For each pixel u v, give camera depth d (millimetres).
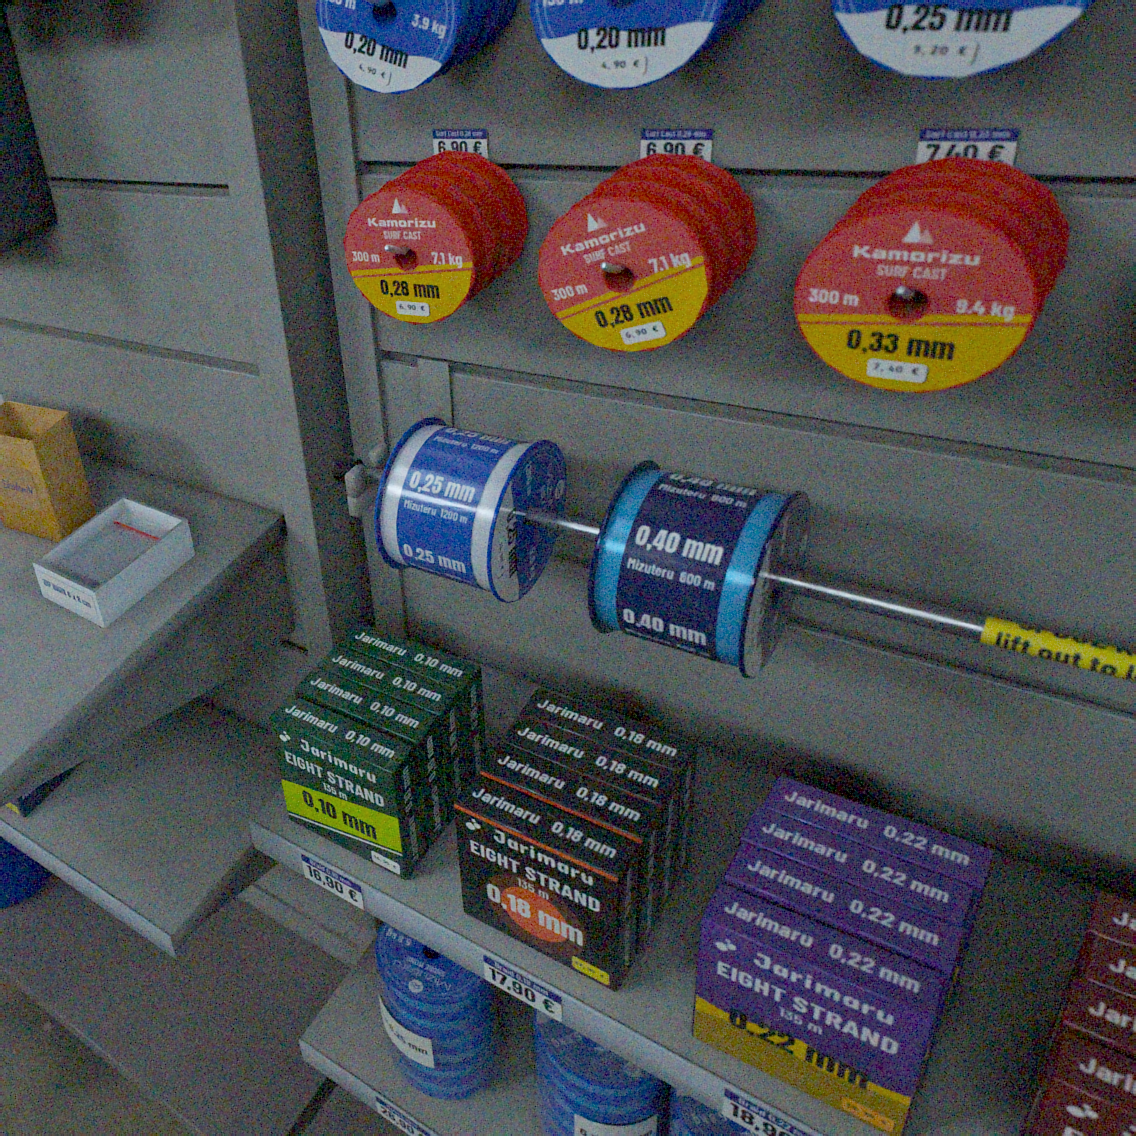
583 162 633
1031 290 456
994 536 582
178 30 725
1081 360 516
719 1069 605
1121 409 515
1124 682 574
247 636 923
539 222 671
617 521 596
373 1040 952
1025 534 571
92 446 1054
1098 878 637
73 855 1021
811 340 525
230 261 800
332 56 629
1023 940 622
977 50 429
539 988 671
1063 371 524
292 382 813
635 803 636
